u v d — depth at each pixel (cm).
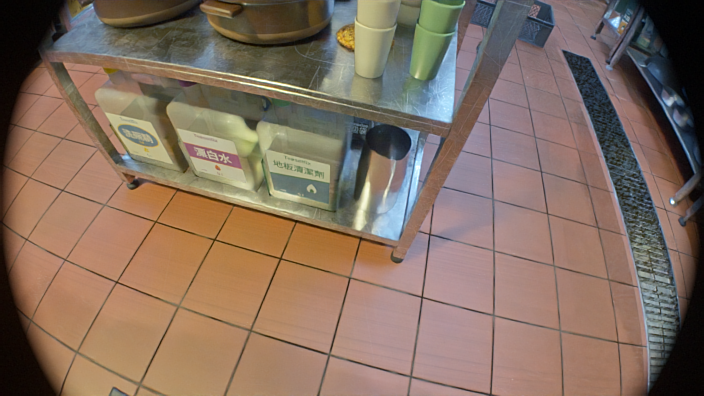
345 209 80.2
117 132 73.9
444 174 53.6
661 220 103.5
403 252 80.1
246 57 50.6
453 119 44.8
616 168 117.4
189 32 54.8
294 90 47.2
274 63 50.1
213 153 70.9
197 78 49.7
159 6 53.3
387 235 76.7
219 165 74.3
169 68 49.2
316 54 52.6
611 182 112.1
